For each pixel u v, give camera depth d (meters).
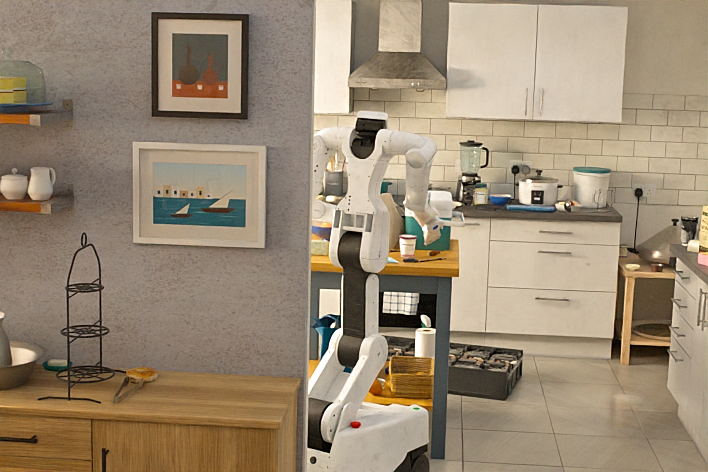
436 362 5.079
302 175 3.500
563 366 6.756
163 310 3.608
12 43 3.514
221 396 3.382
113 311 3.623
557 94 6.897
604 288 6.807
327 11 6.939
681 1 7.062
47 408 3.226
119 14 3.470
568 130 7.242
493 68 6.906
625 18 6.790
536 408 5.936
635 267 6.727
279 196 3.516
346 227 4.553
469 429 5.580
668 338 6.815
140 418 3.203
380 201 4.544
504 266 6.839
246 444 3.200
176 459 3.226
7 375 3.349
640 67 7.148
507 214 6.747
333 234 4.559
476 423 5.667
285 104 3.469
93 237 3.590
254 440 3.196
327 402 4.429
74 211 3.582
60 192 3.576
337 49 6.971
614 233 6.749
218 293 3.583
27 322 3.655
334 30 6.954
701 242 5.359
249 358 3.608
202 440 3.210
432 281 5.037
